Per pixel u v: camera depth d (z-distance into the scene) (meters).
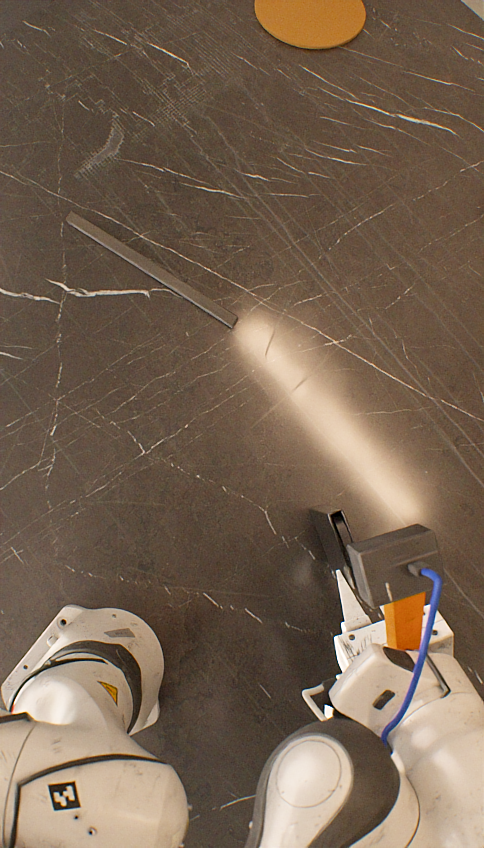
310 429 0.770
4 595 0.747
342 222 0.801
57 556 0.753
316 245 0.798
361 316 0.787
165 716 0.730
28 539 0.755
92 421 0.772
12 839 0.348
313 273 0.794
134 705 0.598
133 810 0.367
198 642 0.741
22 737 0.394
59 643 0.653
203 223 0.802
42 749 0.388
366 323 0.786
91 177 0.809
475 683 0.733
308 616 0.744
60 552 0.753
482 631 0.741
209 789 0.719
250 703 0.732
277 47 0.833
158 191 0.807
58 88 0.826
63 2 0.848
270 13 0.830
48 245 0.799
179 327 0.786
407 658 0.469
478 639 0.740
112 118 0.820
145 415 0.772
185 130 0.817
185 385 0.777
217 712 0.731
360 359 0.780
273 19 0.829
